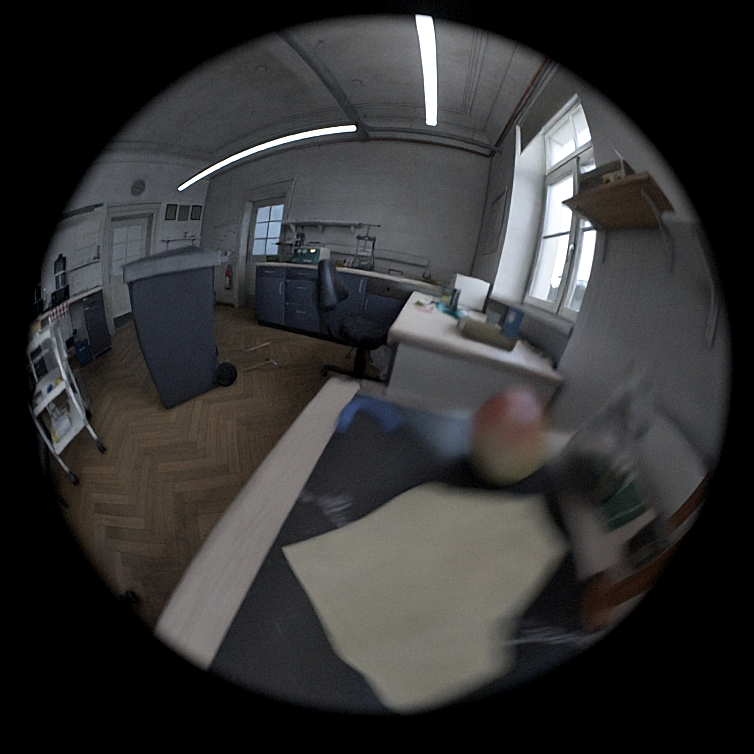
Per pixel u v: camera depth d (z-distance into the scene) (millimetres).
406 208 2082
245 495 104
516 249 1267
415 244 2279
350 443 171
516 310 643
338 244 2453
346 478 138
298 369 1763
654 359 163
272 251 2856
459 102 740
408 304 1047
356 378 1579
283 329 2522
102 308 765
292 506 107
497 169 1314
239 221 2436
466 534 83
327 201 2184
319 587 58
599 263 355
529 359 610
